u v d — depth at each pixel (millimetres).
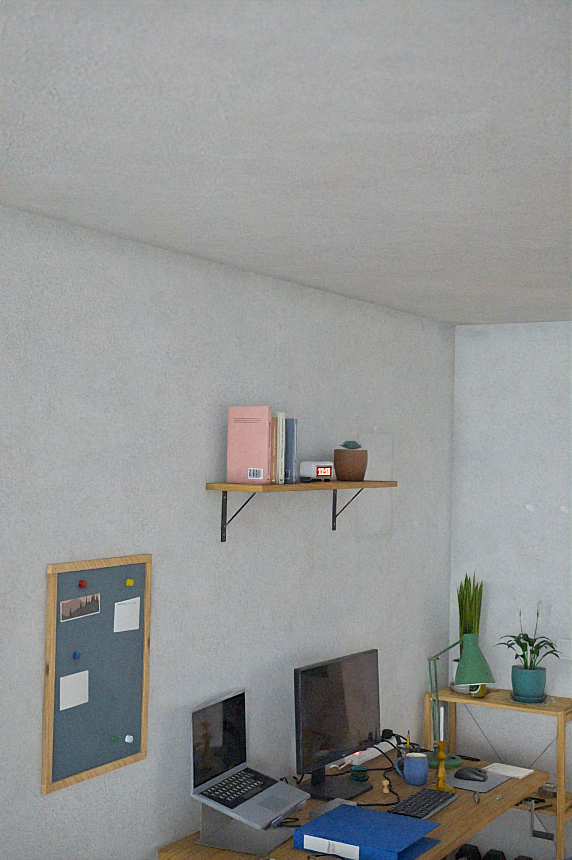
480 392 4973
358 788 3746
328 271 3585
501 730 4890
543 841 4788
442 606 4953
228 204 2630
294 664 3885
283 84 1758
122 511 3095
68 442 2909
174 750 3309
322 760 3622
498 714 4899
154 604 3220
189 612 3364
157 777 3242
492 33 1528
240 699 3464
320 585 4032
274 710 3777
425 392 4777
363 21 1494
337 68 1679
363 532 4310
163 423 3246
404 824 3285
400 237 2990
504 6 1436
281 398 3793
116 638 3063
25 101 1877
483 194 2474
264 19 1495
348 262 3405
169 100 1852
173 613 3297
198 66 1684
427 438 4799
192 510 3370
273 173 2325
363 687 3885
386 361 4460
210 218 2796
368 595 4351
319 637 4030
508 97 1799
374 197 2525
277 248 3193
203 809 3266
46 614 2843
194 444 3375
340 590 4159
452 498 5028
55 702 2864
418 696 4749
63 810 2911
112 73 1725
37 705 2826
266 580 3726
